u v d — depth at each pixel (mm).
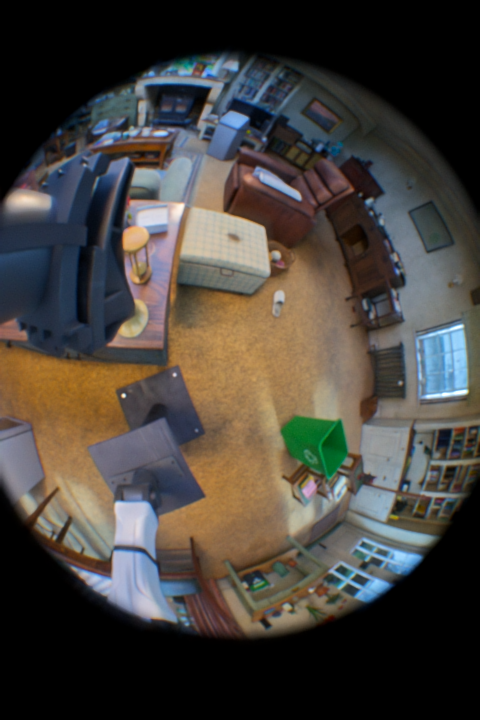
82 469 670
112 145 637
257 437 1279
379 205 1691
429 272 1151
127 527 111
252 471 1210
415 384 1456
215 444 1140
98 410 845
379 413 1987
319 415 1586
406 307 1637
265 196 1078
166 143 911
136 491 189
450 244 631
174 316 1174
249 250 1018
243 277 1101
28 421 481
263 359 1410
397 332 1814
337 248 2403
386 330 2010
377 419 1973
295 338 1589
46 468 471
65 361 774
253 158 1141
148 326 335
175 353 1140
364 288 2003
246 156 1122
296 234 1495
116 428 879
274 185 964
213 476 1083
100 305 64
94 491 662
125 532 101
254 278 1114
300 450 1159
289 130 1744
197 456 1072
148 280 347
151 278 351
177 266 1235
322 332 1777
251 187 985
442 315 1034
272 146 2285
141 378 1018
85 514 530
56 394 696
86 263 52
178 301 1202
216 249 923
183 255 855
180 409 1079
